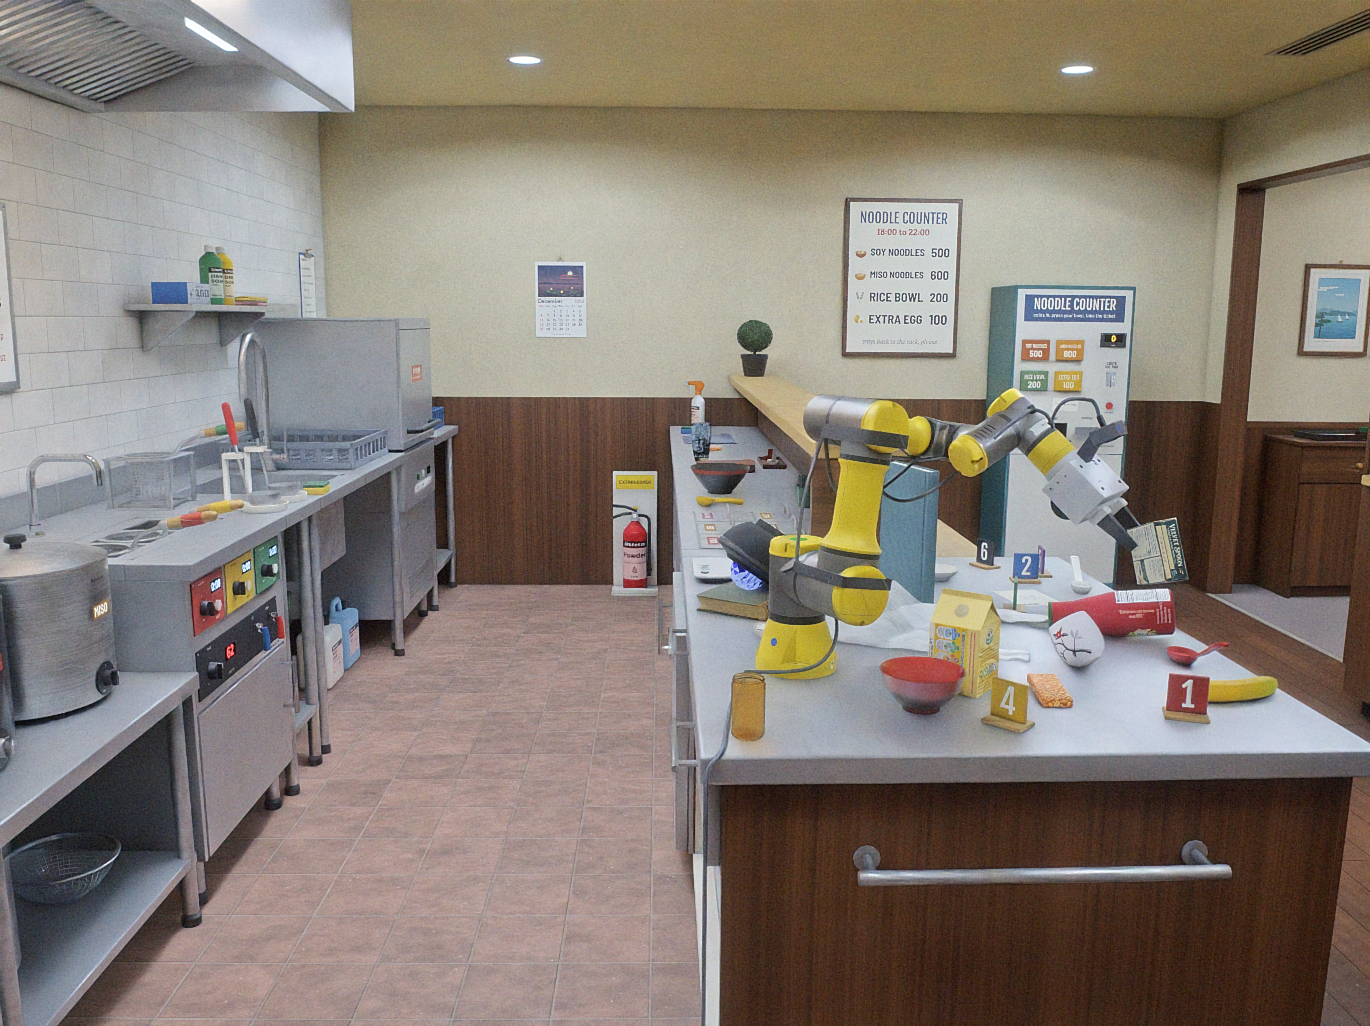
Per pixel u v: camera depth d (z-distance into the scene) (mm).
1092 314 5338
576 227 5592
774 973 1465
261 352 3870
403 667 4470
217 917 2574
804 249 5642
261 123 4671
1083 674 1721
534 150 5523
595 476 5808
